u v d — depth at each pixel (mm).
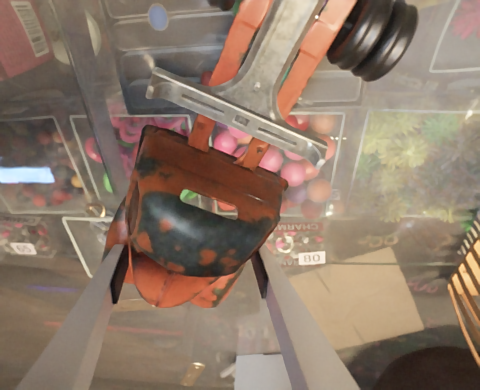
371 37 106
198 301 199
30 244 396
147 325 1854
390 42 106
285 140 140
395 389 255
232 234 127
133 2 233
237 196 138
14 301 1284
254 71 124
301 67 124
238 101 133
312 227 379
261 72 124
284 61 120
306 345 110
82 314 117
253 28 117
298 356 105
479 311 177
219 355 2313
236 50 123
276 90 130
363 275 1676
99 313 119
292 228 381
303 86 129
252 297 1878
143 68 265
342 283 1729
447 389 233
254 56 120
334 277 1701
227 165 155
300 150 141
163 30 244
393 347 2143
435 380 241
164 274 170
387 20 105
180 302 185
